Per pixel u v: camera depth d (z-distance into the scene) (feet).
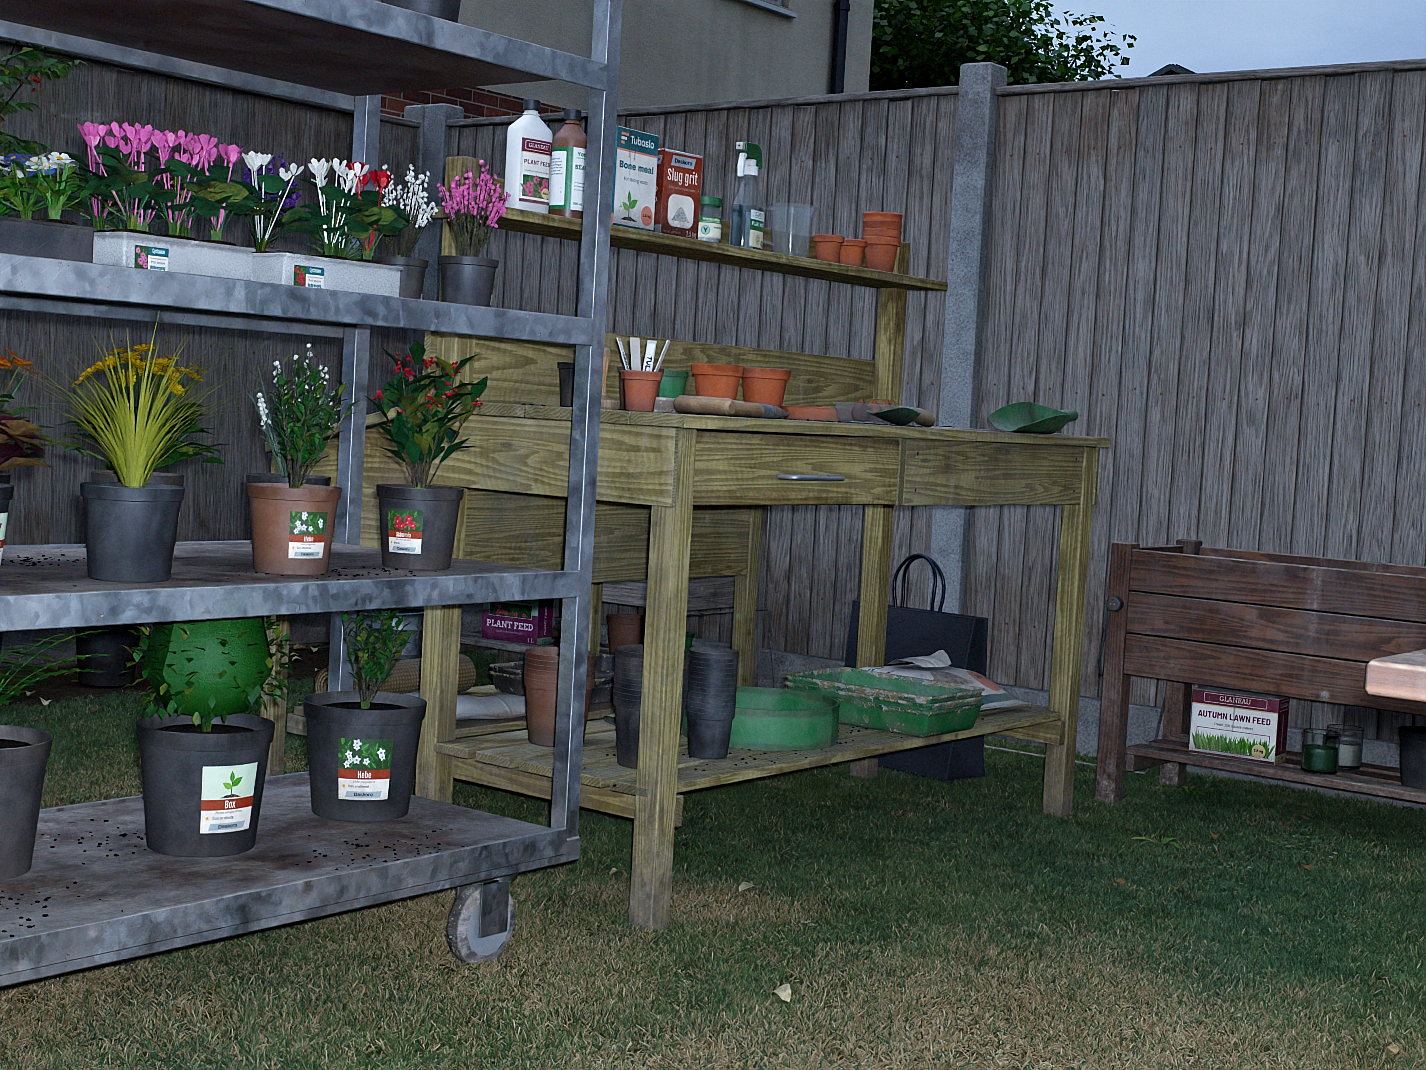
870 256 14.387
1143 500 16.641
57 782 13.235
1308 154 15.714
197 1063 7.923
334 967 9.438
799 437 11.073
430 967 9.460
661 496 10.199
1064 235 17.067
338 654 10.721
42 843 8.815
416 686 13.814
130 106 18.960
